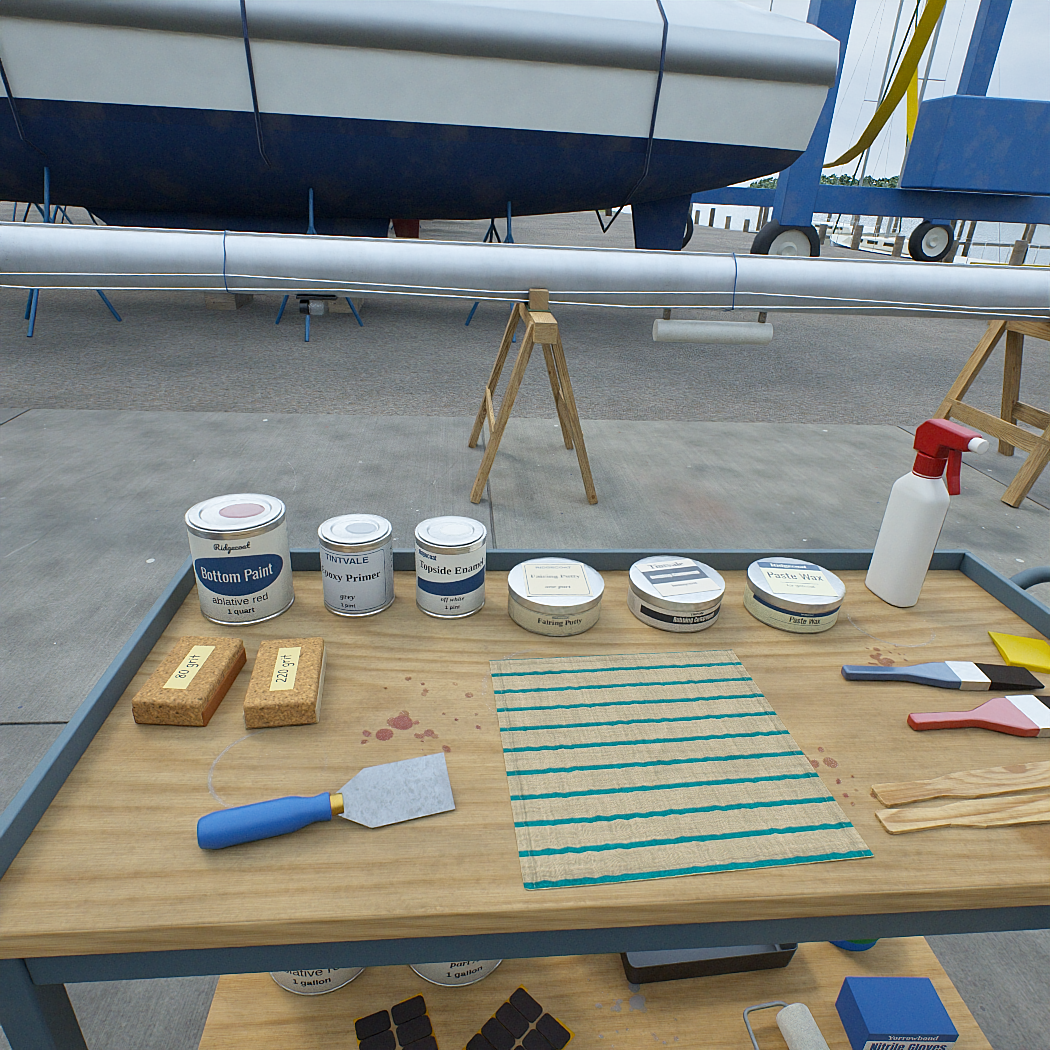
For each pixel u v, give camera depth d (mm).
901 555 917
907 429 4526
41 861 539
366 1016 970
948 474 855
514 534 2890
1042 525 3227
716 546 2876
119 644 2100
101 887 522
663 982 1034
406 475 3417
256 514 823
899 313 3316
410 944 540
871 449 4119
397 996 999
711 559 1001
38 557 2541
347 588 840
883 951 1093
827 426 4503
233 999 985
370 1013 977
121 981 1230
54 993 551
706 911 541
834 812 617
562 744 677
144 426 3888
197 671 705
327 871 543
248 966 535
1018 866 577
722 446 4041
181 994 1215
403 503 3117
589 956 1064
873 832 601
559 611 823
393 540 2791
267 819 555
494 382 3664
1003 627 908
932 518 881
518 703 728
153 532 2757
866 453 4048
